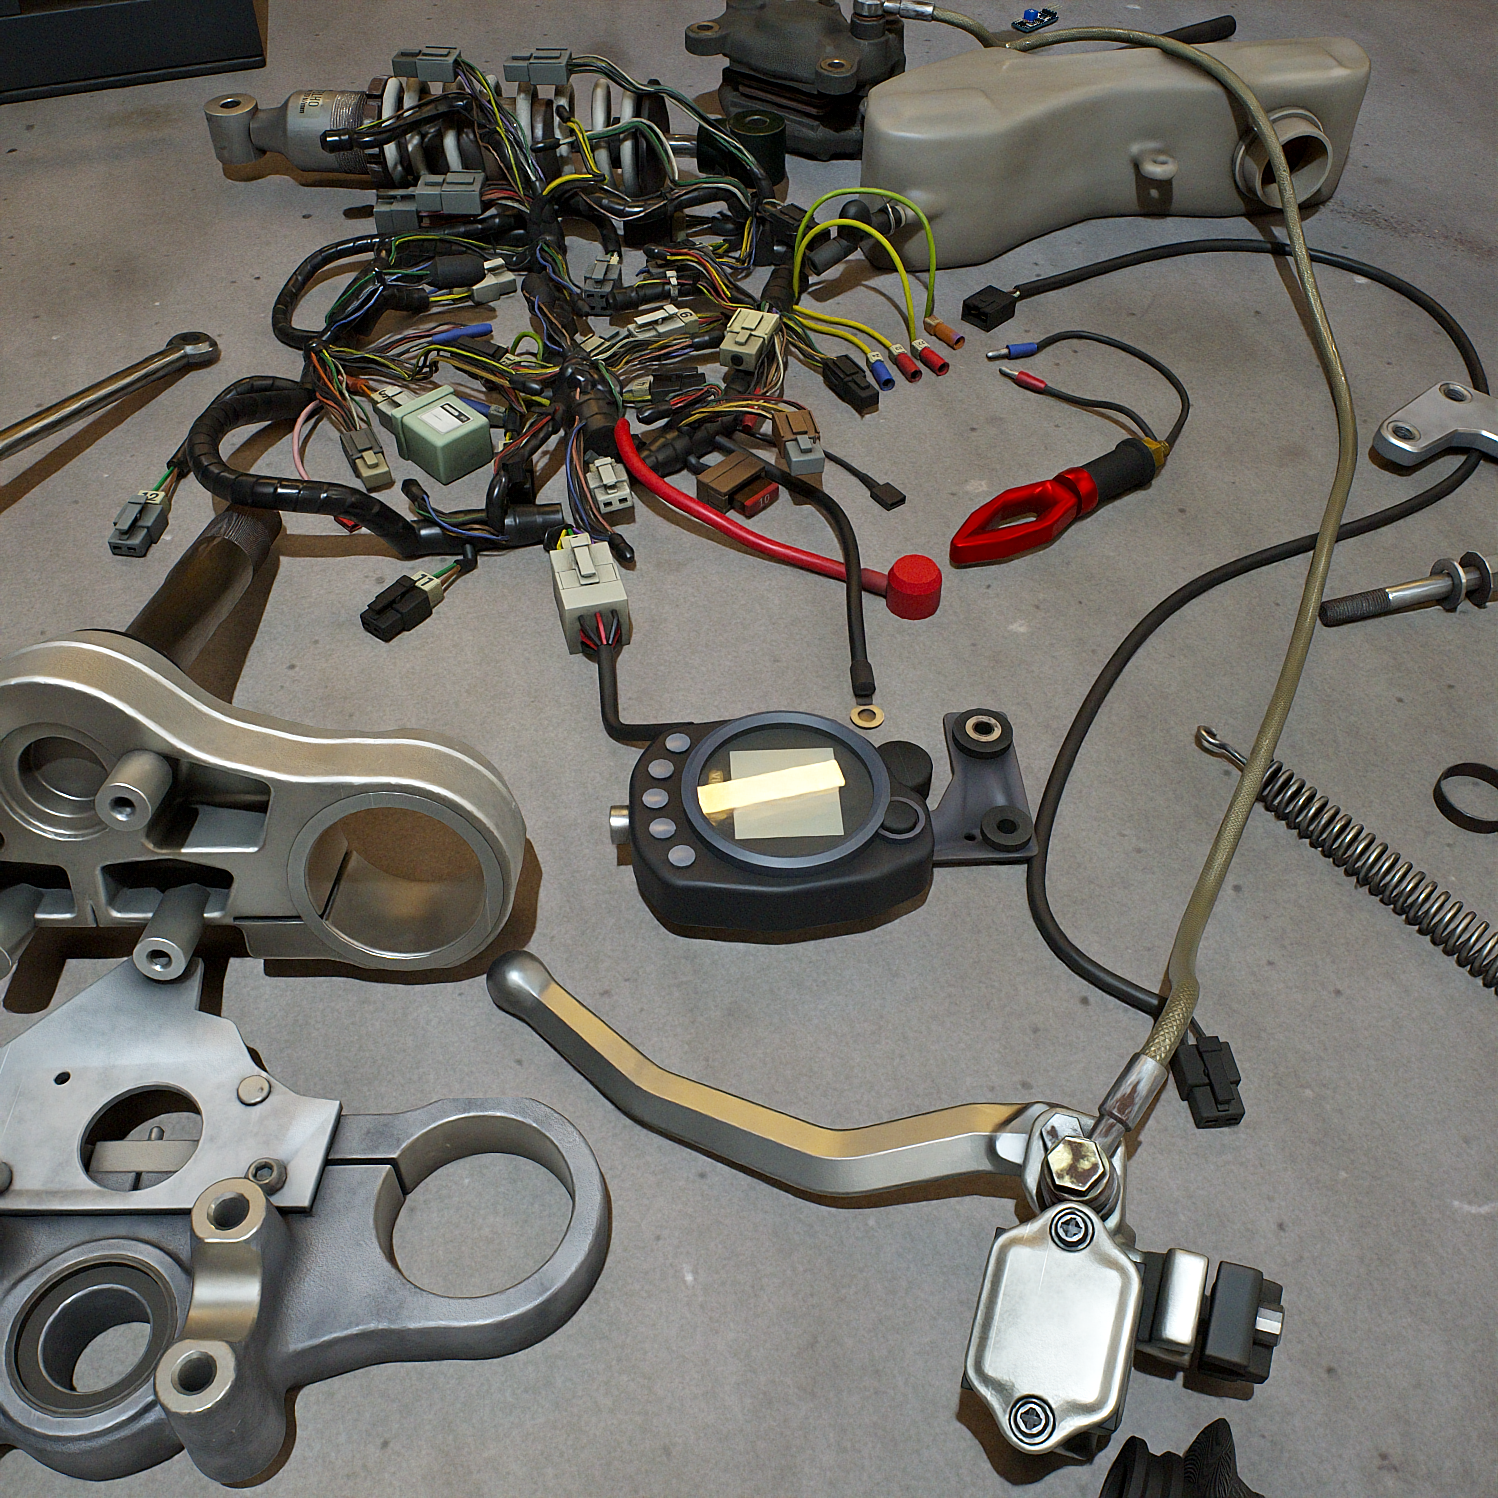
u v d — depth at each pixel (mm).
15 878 447
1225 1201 412
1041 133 718
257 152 787
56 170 814
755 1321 388
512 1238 402
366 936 444
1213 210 782
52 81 870
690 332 689
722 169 760
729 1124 408
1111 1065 441
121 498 617
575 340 671
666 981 459
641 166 745
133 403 663
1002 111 704
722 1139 409
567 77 731
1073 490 602
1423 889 469
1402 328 718
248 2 874
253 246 758
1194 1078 427
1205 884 461
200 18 872
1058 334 701
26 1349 357
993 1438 368
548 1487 359
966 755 515
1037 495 603
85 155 826
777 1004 454
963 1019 451
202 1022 416
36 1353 356
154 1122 424
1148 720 537
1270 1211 410
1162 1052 366
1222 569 585
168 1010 419
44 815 418
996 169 711
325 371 657
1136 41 758
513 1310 366
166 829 430
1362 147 850
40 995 452
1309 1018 452
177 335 679
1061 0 991
